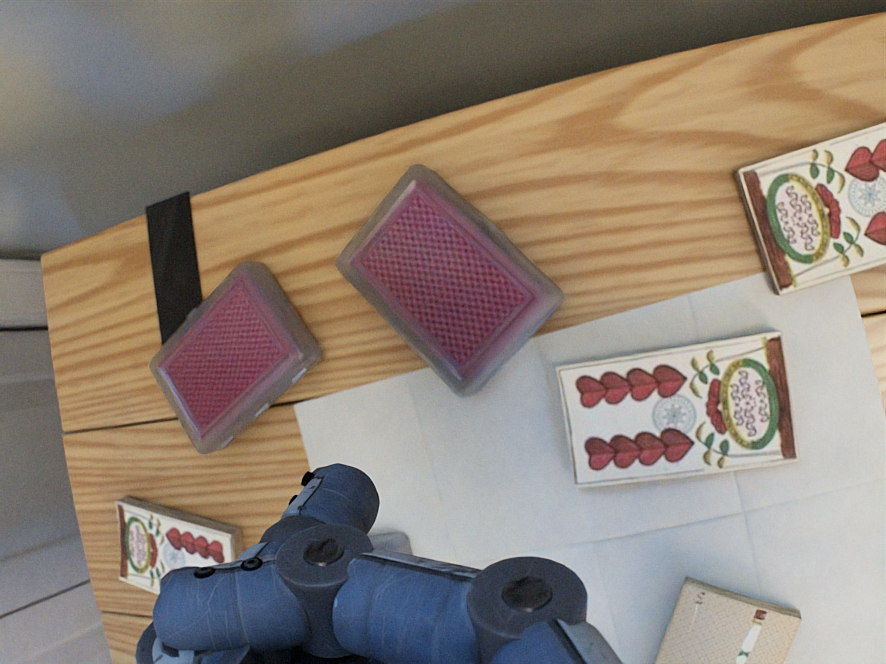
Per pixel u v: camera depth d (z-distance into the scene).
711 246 0.290
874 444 0.265
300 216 0.368
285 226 0.372
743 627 0.276
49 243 0.806
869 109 0.260
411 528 0.349
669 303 0.297
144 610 0.430
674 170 0.294
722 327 0.289
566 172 0.313
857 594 0.268
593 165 0.308
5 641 0.716
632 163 0.301
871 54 0.258
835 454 0.272
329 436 0.366
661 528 0.302
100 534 0.442
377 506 0.148
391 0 0.397
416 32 0.447
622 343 0.306
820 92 0.268
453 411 0.338
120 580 0.437
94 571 0.448
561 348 0.317
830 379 0.272
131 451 0.425
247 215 0.381
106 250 0.427
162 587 0.103
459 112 0.331
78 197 0.654
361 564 0.099
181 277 0.400
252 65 0.451
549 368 0.319
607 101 0.304
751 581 0.287
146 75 0.429
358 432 0.359
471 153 0.330
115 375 0.427
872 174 0.253
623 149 0.302
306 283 0.368
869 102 0.260
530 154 0.319
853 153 0.255
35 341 0.852
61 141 0.502
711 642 0.282
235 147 0.613
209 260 0.393
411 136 0.341
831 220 0.261
